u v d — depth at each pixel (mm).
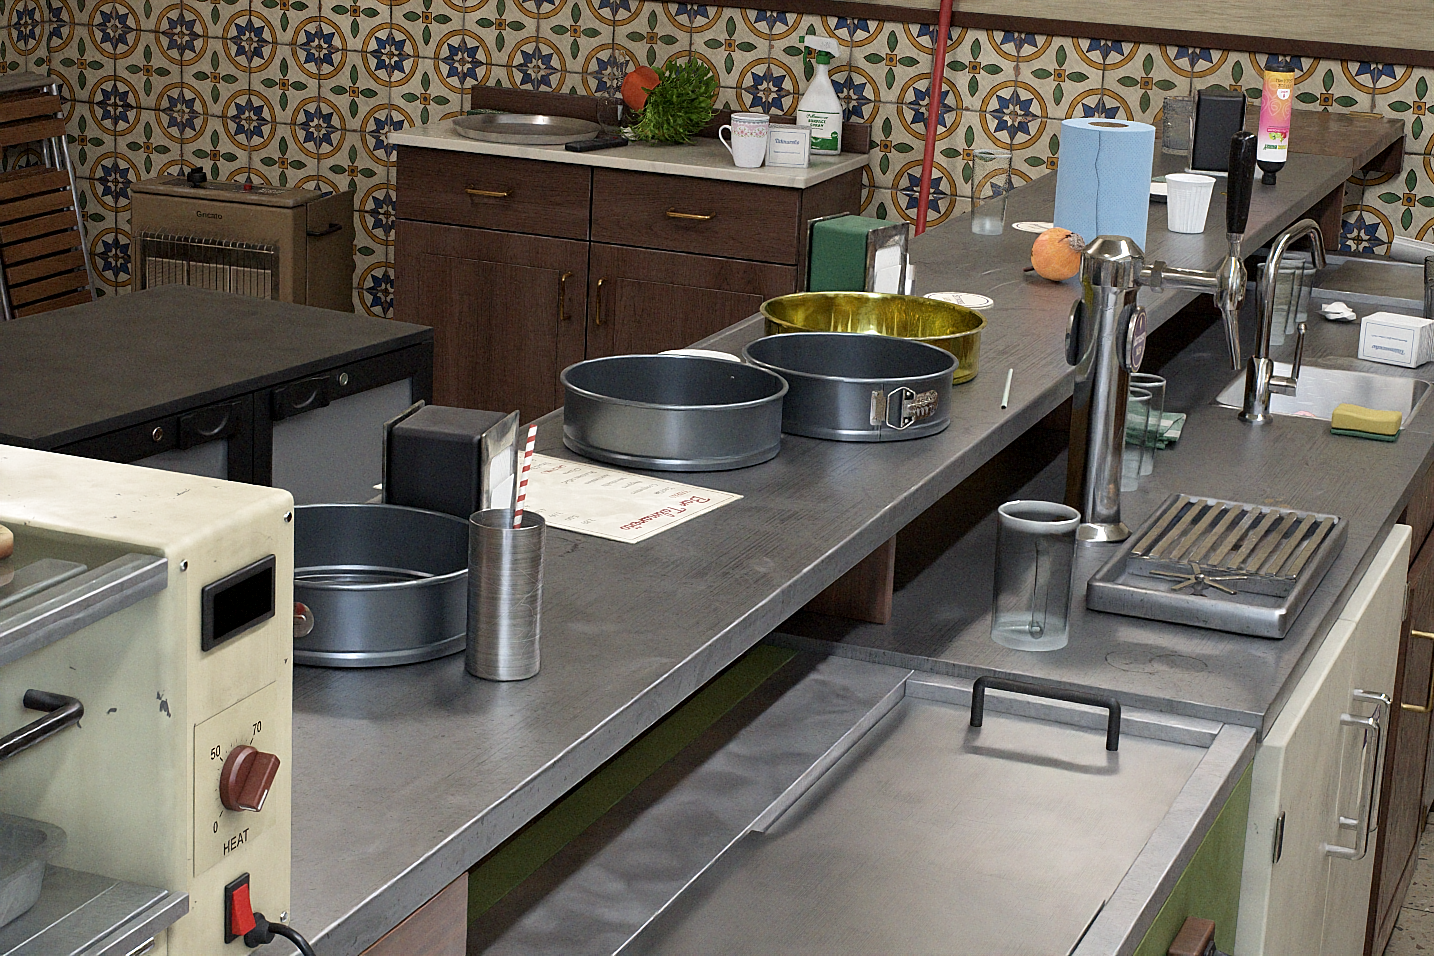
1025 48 6293
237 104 7078
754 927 2231
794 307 3429
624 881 2304
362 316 4350
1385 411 3902
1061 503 3471
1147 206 4090
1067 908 2298
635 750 2601
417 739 2052
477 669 2188
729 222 6176
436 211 6440
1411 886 4650
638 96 6427
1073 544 3292
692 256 6227
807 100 6396
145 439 3725
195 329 4200
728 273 6204
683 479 2802
